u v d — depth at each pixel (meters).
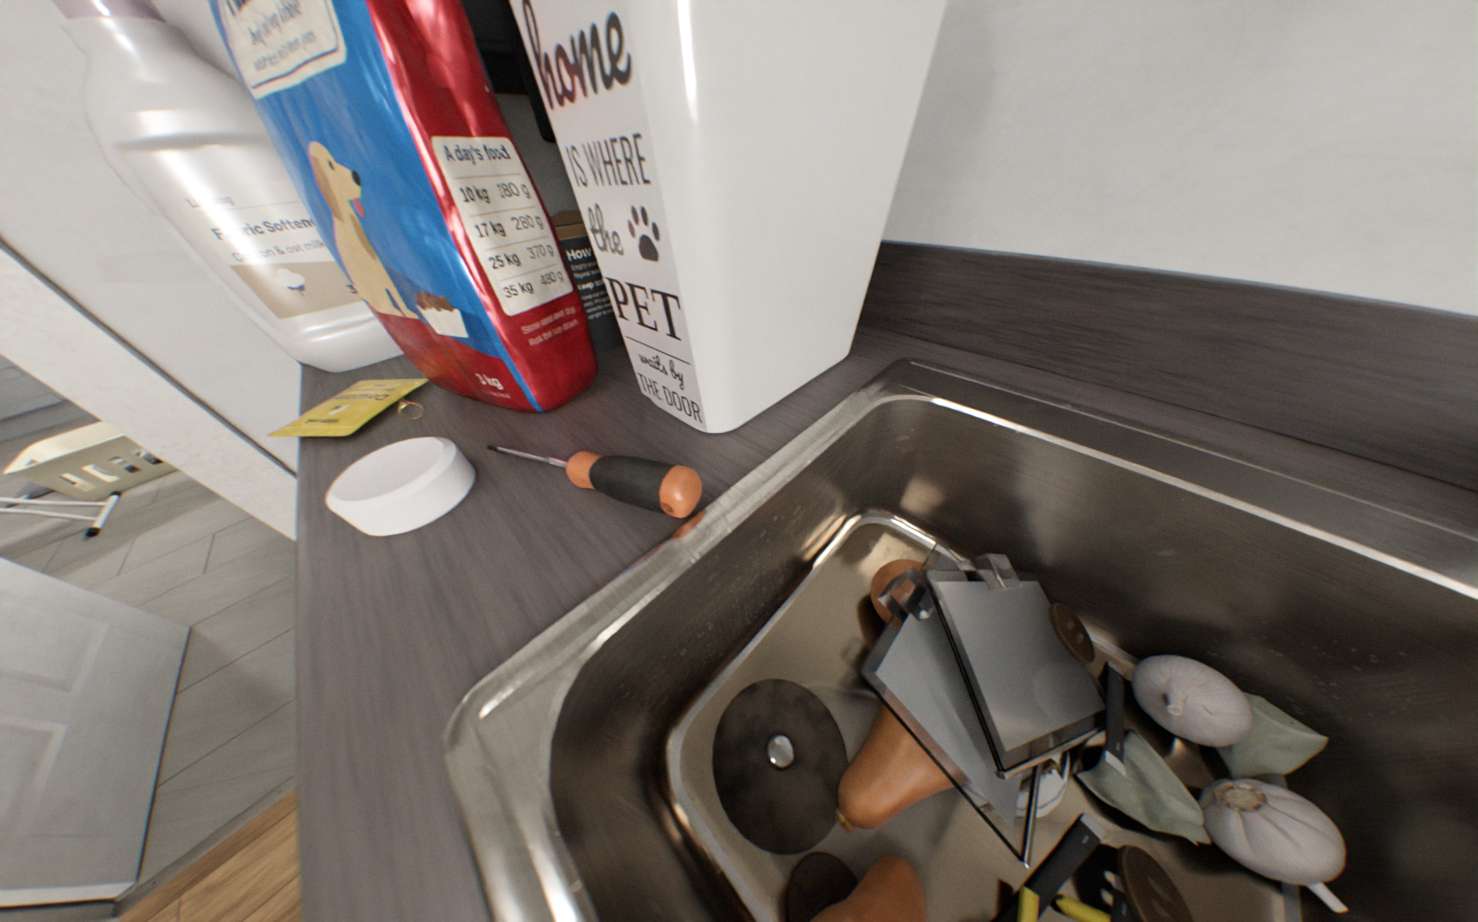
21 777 0.624
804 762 0.245
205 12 0.304
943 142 0.319
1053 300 0.311
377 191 0.210
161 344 0.373
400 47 0.171
